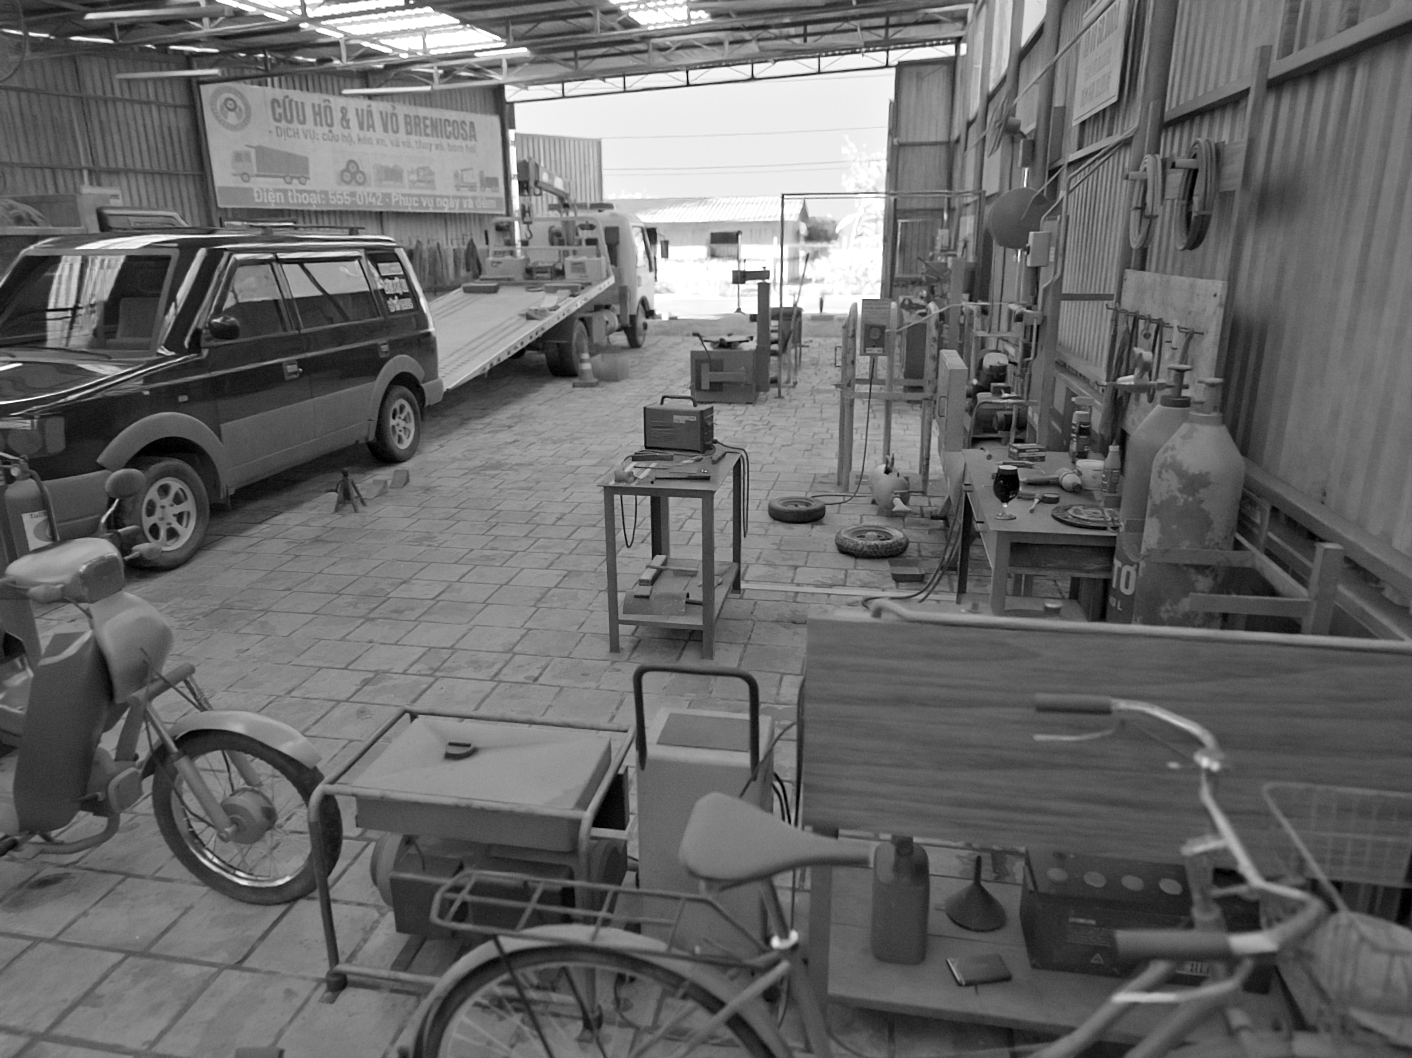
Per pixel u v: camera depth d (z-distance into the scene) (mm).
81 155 12188
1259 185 3080
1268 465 2945
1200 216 2900
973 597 4379
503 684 3912
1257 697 1673
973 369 6407
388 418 7547
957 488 4902
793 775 3230
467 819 2209
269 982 2344
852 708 1825
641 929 2298
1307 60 2593
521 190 11730
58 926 2543
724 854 1345
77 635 2342
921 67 15961
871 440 8579
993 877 2706
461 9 11751
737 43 15306
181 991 2319
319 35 12816
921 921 2130
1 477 3345
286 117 14026
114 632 2374
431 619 4592
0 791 2519
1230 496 2417
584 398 11013
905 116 16230
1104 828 1798
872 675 1797
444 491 6947
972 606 2016
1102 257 5258
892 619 1775
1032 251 4141
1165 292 3324
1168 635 1671
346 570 5291
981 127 10999
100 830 2960
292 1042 2168
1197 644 1666
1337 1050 1307
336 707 3729
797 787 1943
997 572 3139
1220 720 1697
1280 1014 2021
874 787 1864
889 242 16685
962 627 1737
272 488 7077
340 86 14861
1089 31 5444
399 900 2233
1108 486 3423
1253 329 3077
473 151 16828
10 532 3390
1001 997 2073
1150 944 1005
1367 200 2387
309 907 2608
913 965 2166
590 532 5940
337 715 3666
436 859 2275
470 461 7901
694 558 5441
